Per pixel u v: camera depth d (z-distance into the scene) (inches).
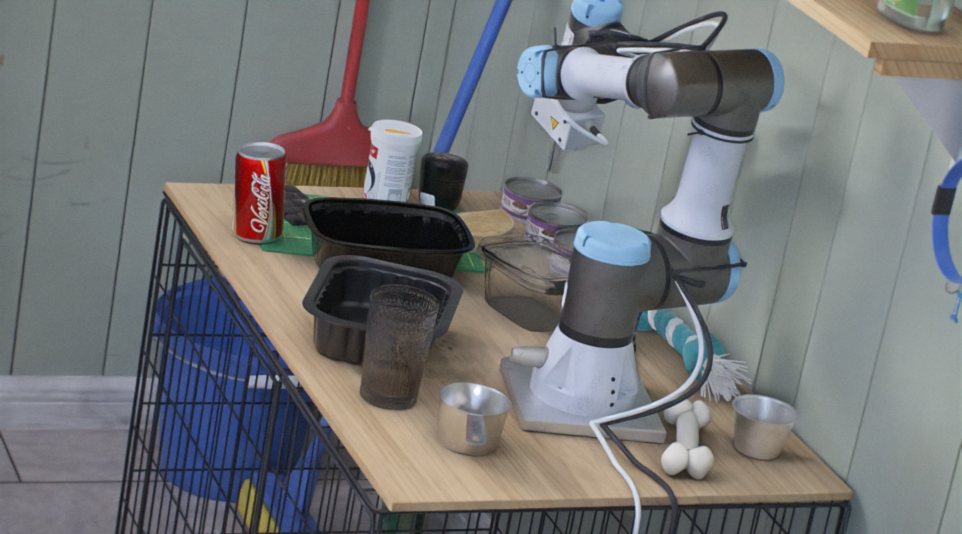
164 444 169.95
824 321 129.45
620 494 120.30
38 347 172.16
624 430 125.44
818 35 130.51
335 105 171.57
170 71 167.82
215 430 153.29
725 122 124.15
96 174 168.82
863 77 126.59
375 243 141.71
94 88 166.48
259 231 139.54
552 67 127.65
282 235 141.53
